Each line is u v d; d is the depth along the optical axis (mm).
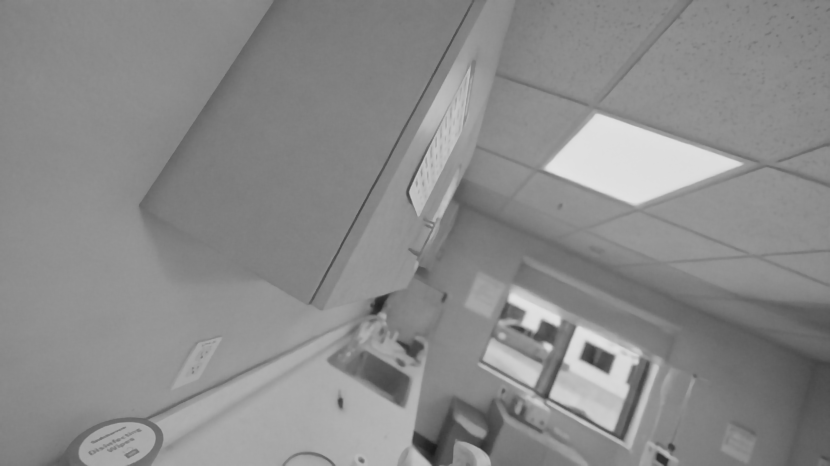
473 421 2239
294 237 336
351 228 338
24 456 379
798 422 2272
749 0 591
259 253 337
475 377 2614
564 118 1148
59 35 251
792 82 685
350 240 328
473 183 2288
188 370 595
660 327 2608
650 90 870
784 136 810
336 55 383
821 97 686
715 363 2418
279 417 852
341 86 372
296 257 330
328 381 1180
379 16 388
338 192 341
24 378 340
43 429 386
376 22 387
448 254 2875
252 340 796
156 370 523
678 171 1127
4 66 232
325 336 1375
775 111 761
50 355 355
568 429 2445
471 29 368
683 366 2441
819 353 2157
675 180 1181
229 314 649
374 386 1658
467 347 2674
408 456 580
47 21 242
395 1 390
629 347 2491
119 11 278
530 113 1214
